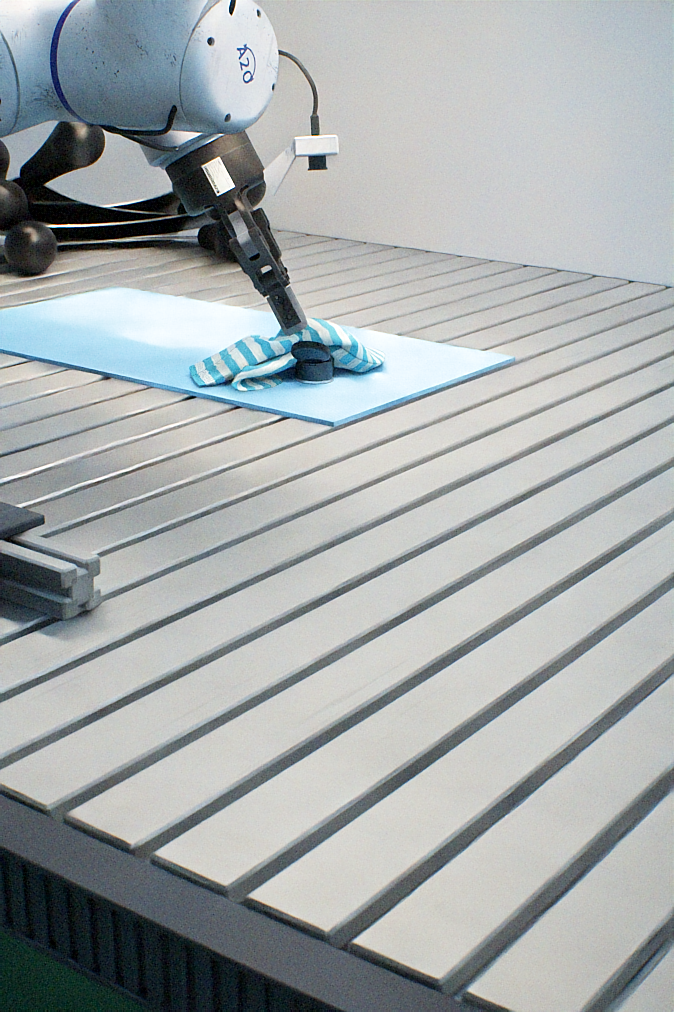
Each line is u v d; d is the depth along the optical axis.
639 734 0.707
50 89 1.098
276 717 0.716
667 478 1.084
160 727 0.703
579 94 1.806
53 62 1.084
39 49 1.085
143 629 0.815
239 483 1.048
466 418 1.220
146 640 0.796
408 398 1.269
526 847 0.611
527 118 1.854
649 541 0.958
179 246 1.974
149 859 0.617
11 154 2.397
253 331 1.484
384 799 0.646
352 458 1.110
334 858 0.600
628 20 1.745
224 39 1.027
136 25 1.019
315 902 0.570
